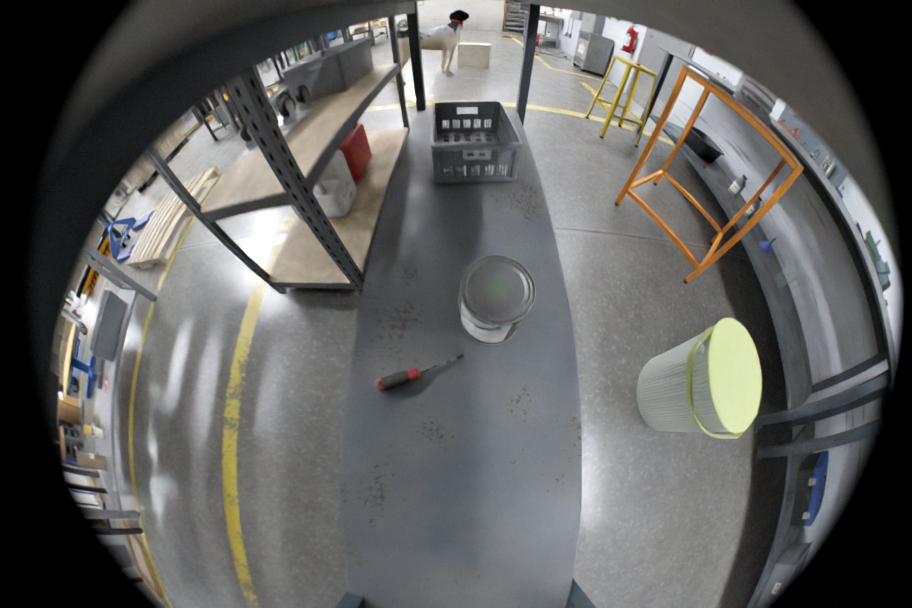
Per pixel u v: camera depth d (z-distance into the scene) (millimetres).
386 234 743
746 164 925
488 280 491
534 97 1812
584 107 1792
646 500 517
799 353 463
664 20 114
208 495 439
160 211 1199
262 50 136
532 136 1426
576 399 521
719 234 922
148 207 1563
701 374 424
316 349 797
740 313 833
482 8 4538
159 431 504
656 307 866
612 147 1441
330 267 838
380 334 598
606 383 740
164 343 743
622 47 1816
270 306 872
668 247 1019
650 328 825
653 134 725
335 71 641
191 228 1160
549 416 506
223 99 1537
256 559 346
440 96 1772
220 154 1729
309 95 712
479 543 366
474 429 498
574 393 528
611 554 429
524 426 498
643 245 1017
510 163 779
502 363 567
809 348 450
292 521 487
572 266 955
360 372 553
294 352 787
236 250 603
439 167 778
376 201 988
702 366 428
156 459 413
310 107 672
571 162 1298
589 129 1551
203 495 429
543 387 538
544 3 462
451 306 633
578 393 527
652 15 121
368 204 981
